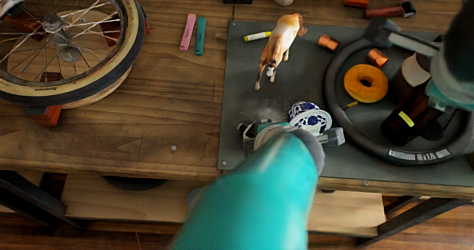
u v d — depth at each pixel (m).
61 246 1.481
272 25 0.926
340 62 0.851
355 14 0.956
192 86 0.835
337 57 0.857
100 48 0.866
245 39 0.891
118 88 0.826
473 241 1.538
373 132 0.788
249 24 0.926
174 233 1.516
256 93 0.828
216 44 0.896
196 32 0.912
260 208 0.191
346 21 0.943
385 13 0.933
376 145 0.751
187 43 0.889
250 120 0.794
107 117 0.790
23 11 0.844
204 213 0.192
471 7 0.224
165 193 1.349
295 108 0.735
